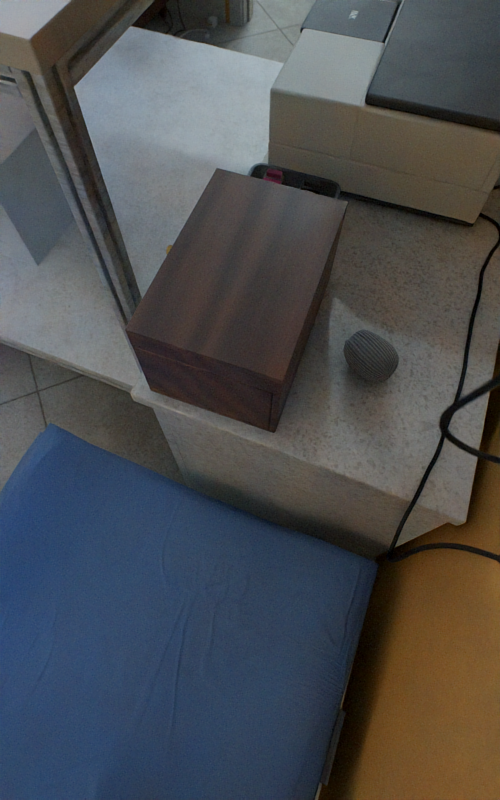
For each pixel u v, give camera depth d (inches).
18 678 25.34
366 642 32.42
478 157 22.79
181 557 28.57
